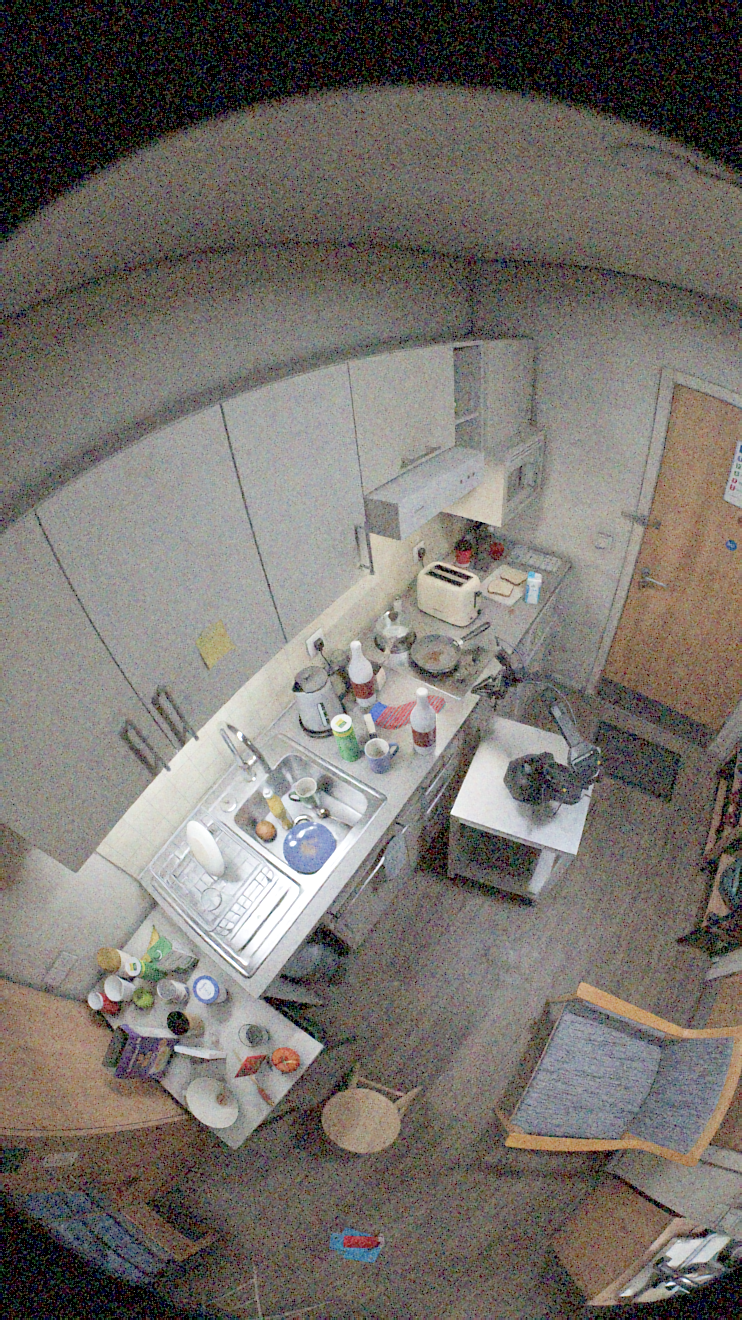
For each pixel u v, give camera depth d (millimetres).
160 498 608
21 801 556
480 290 1302
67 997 1025
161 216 215
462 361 1251
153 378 658
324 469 911
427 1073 1553
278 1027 1122
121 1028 860
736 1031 877
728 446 1268
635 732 2623
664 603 2036
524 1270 701
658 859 2109
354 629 1859
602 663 2555
